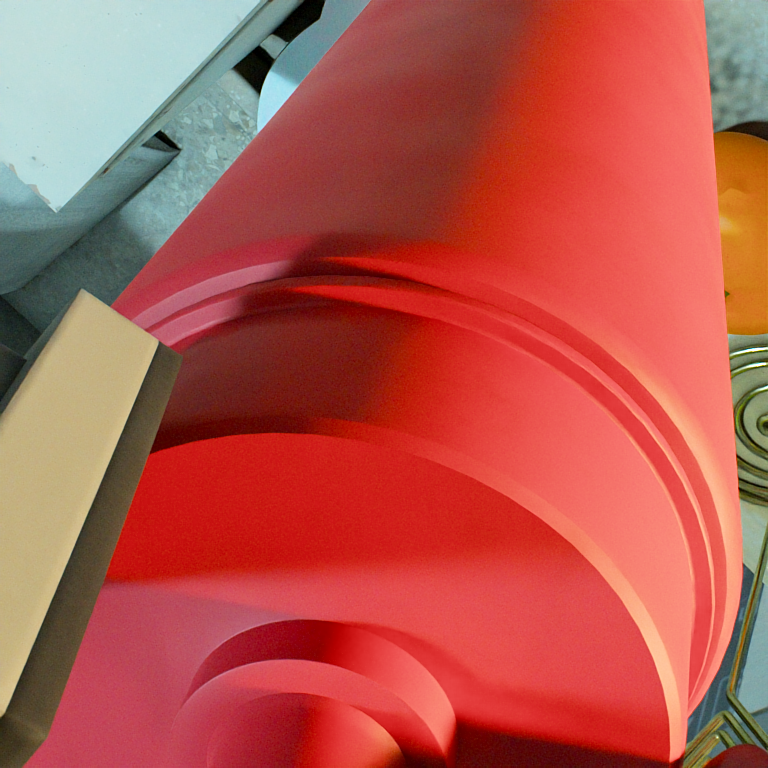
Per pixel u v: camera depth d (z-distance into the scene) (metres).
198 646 0.085
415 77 0.125
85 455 0.061
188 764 0.084
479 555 0.080
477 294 0.091
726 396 0.110
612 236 0.105
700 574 0.096
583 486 0.083
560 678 0.083
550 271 0.094
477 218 0.097
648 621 0.082
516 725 0.085
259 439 0.079
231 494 0.080
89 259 1.670
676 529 0.093
